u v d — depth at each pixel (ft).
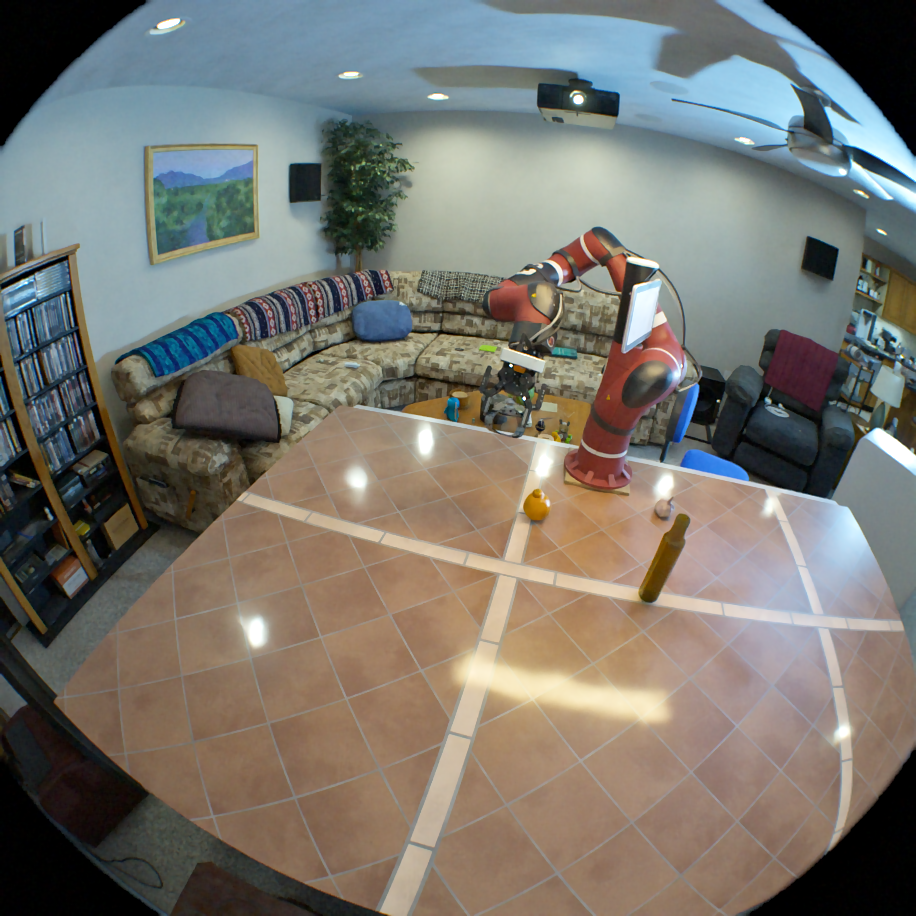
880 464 5.498
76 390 5.154
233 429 5.869
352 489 3.841
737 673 2.331
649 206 10.693
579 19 3.605
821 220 8.953
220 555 3.038
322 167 10.881
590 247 3.852
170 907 1.835
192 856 2.776
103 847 2.199
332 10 3.536
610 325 11.231
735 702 2.149
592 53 4.819
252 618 2.606
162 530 7.148
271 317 8.900
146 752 1.673
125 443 6.470
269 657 2.380
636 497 3.947
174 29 2.720
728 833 1.416
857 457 5.969
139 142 5.163
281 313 9.185
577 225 11.591
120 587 5.883
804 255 9.633
